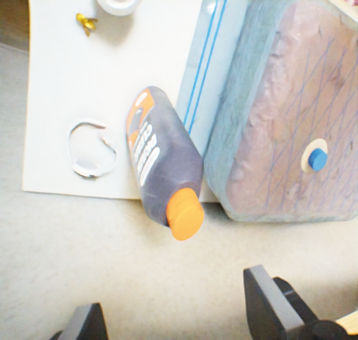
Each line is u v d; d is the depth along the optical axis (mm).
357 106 509
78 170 416
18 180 452
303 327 64
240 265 527
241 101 477
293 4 407
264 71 434
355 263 699
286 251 623
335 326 63
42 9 340
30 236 379
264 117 431
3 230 375
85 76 400
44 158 415
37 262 354
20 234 377
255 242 603
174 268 457
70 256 384
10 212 399
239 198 474
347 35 432
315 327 61
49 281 340
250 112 454
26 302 316
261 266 97
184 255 490
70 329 71
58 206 448
